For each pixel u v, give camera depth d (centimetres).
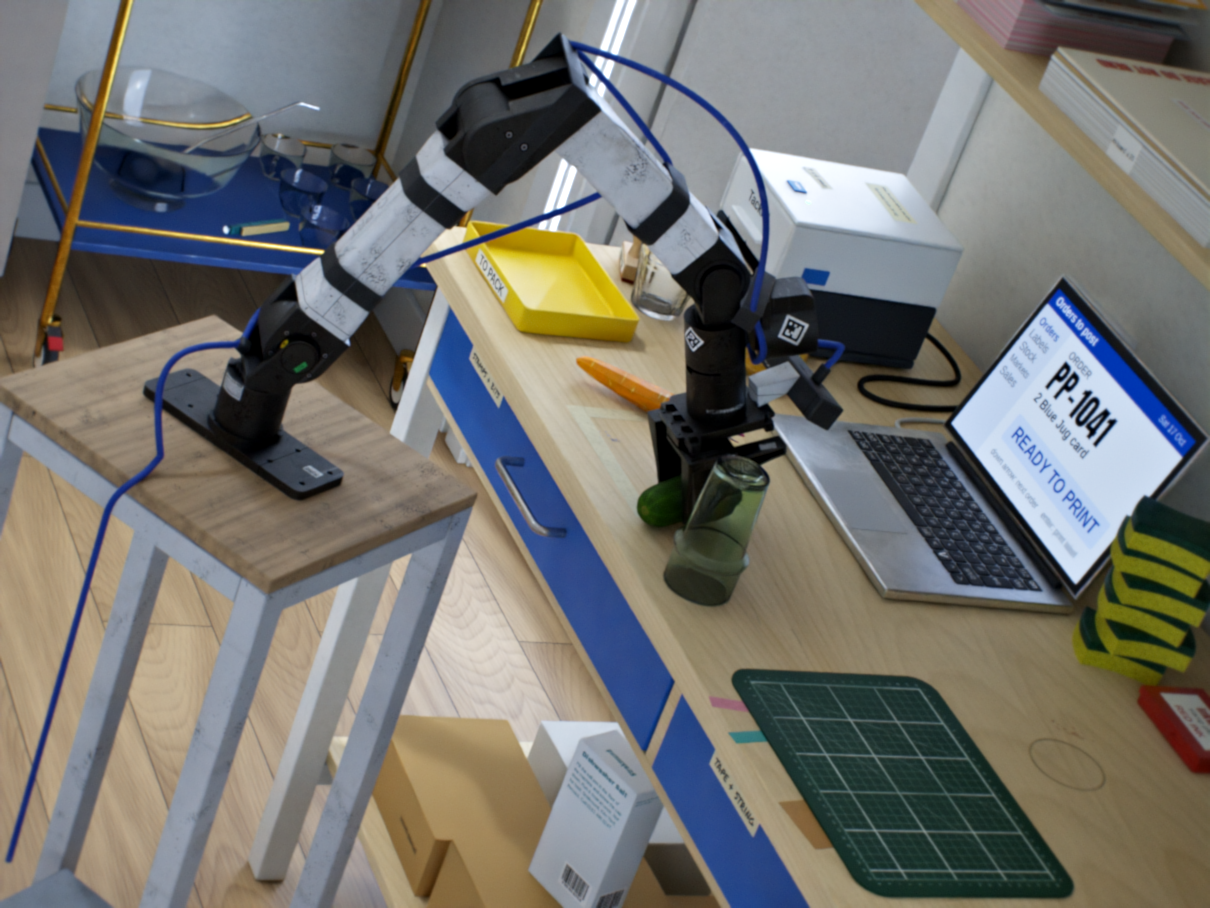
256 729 369.4
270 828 339.2
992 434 291.5
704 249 247.1
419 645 265.5
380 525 247.5
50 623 374.9
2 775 344.3
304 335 244.8
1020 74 279.2
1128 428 276.3
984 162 325.9
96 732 290.9
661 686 255.0
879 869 225.8
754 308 248.9
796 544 269.3
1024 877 231.8
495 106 237.8
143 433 247.9
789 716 241.4
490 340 286.3
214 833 347.9
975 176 327.3
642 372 290.7
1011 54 283.9
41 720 356.2
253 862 343.4
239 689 239.8
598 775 297.9
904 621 263.2
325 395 264.7
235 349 266.7
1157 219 255.8
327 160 480.9
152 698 367.8
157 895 251.5
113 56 403.4
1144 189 261.0
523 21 442.2
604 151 240.9
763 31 415.3
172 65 460.1
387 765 327.9
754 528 269.4
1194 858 243.7
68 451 244.6
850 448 288.3
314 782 336.8
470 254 300.6
